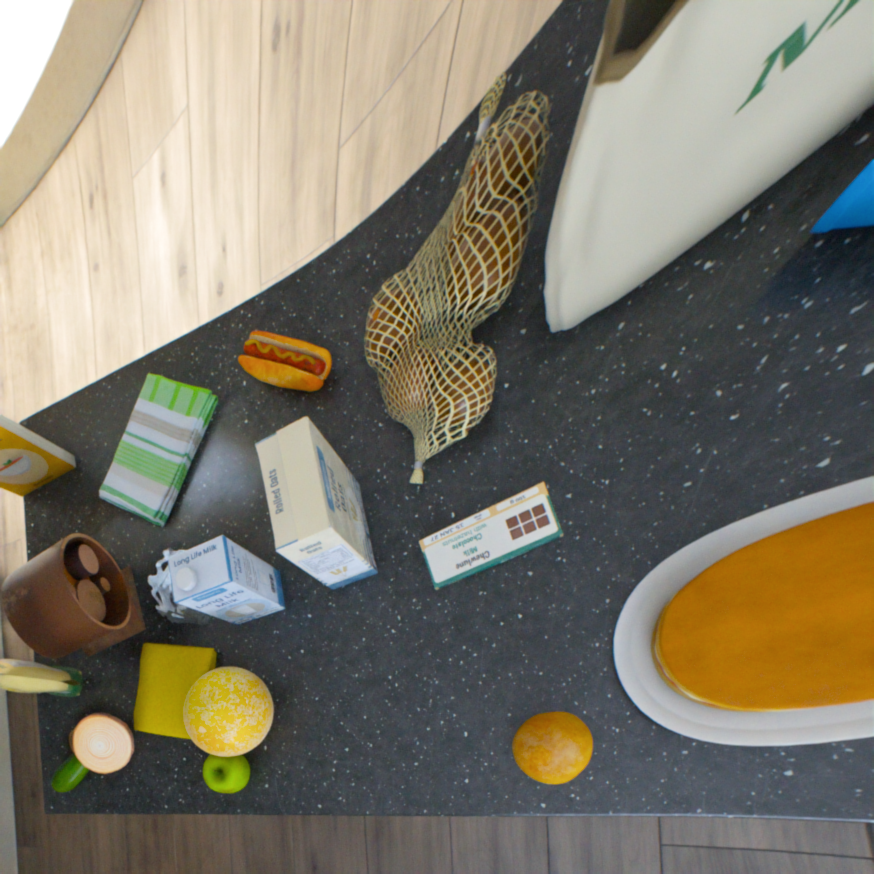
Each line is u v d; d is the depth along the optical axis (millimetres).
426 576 785
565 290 630
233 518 939
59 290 2328
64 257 2303
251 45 1867
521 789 735
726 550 614
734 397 631
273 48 1832
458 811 777
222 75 1916
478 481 744
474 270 682
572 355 690
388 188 1656
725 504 628
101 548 996
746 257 640
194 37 1963
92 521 1101
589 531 682
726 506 628
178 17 1990
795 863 1276
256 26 1859
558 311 656
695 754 640
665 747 653
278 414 889
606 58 502
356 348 820
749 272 638
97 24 2080
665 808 656
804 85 576
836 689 546
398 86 1656
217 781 901
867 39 574
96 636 975
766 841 1289
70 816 2432
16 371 2486
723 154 587
